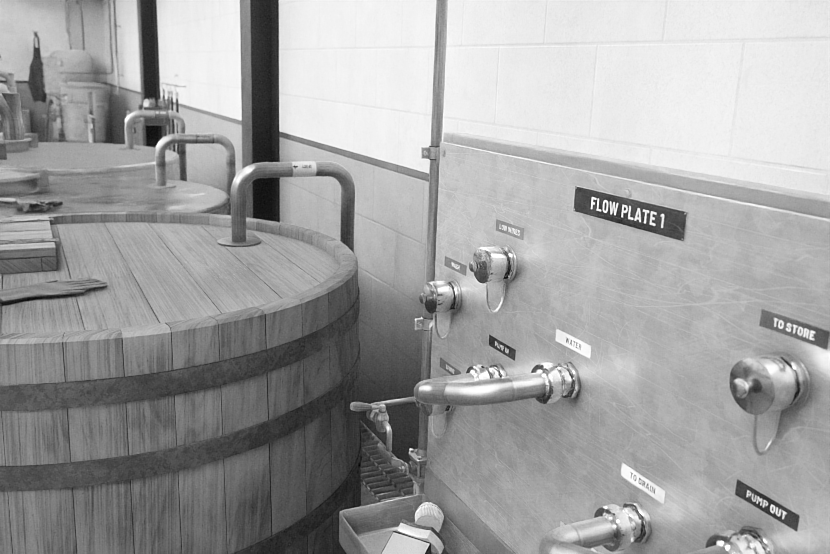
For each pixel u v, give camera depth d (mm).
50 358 1638
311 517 2103
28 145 5337
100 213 2978
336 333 2125
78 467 1696
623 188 1164
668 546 1134
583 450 1296
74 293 2041
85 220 2962
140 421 1727
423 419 1881
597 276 1232
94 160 4956
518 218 1417
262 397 1902
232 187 2672
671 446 1114
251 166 2677
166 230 2889
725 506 1034
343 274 2218
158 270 2332
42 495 1693
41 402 1649
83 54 11396
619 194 1173
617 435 1217
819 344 892
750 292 973
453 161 1614
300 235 2788
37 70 11670
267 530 1980
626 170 1165
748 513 1001
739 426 1003
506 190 1445
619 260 1184
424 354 1844
